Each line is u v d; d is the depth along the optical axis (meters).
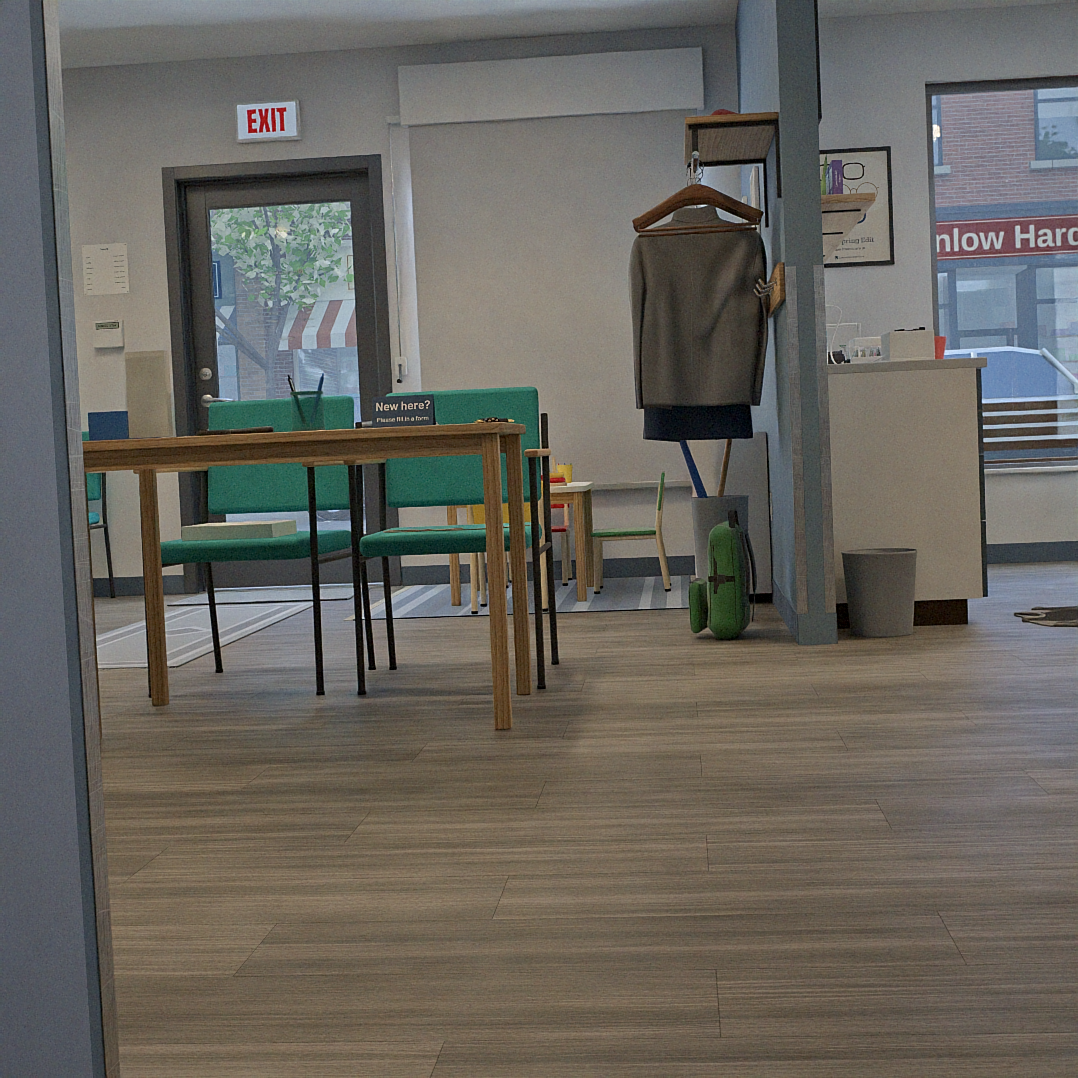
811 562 5.329
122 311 8.536
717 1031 1.879
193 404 8.609
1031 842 2.670
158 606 4.604
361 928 2.353
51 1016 1.305
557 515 8.401
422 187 8.321
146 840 2.965
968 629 5.564
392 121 8.323
